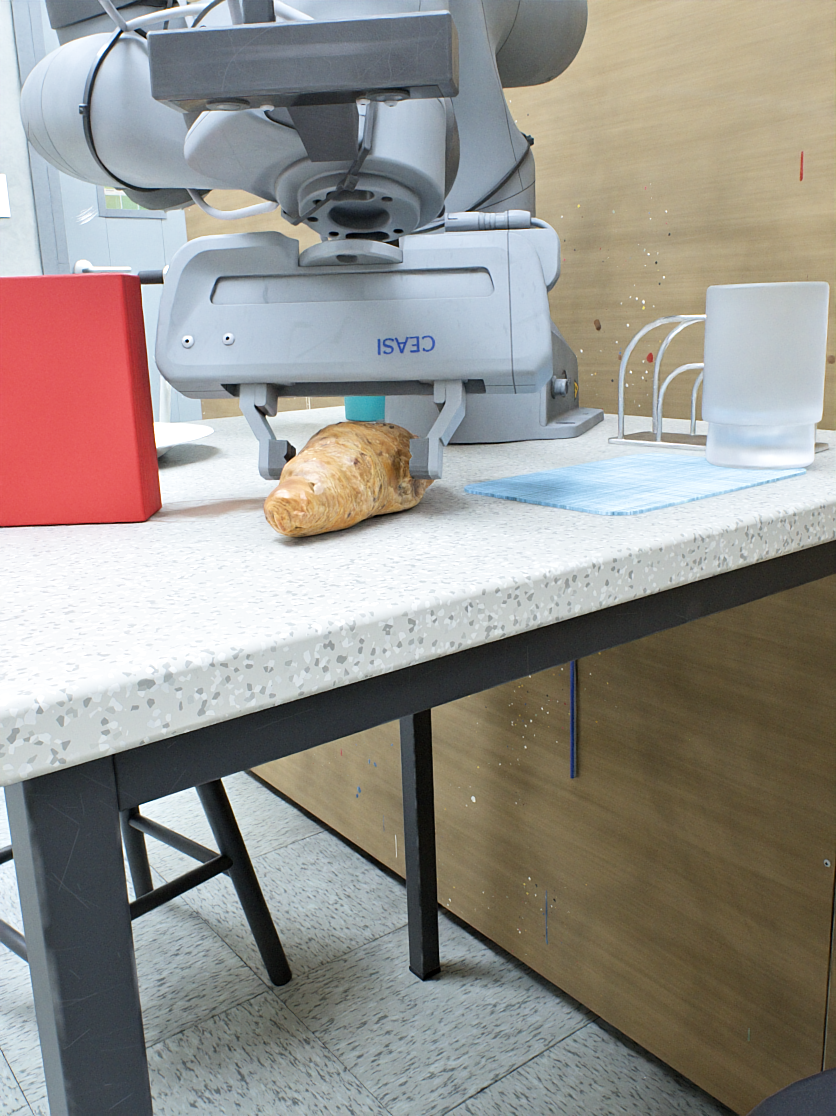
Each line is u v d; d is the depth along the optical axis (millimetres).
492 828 1289
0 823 1755
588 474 611
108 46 721
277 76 402
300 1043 1198
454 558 422
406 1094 1114
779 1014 968
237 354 503
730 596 555
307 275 507
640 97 918
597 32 945
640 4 901
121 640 329
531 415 789
